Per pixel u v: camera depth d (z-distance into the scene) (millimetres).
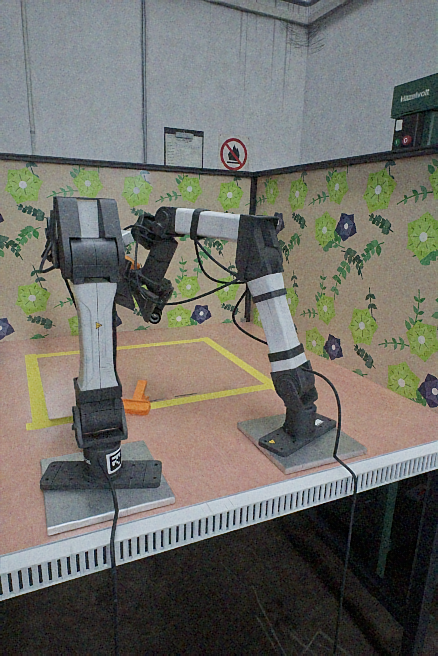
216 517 695
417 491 1697
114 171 1553
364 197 1235
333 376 1294
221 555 1632
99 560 624
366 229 1238
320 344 1475
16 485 741
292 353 858
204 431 944
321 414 1042
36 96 1959
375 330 1237
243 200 1788
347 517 1578
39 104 1972
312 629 1350
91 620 1358
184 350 1498
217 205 1747
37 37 1907
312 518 1523
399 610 1175
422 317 1087
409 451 893
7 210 1444
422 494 1707
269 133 2488
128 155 2190
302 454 839
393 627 1364
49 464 764
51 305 1577
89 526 650
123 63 2077
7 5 1834
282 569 1576
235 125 2390
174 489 743
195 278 1786
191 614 1388
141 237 1031
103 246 649
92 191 1539
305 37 2438
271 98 2441
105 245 651
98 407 711
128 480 725
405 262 1122
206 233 931
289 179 1563
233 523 717
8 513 672
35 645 1275
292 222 1567
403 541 1492
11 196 1439
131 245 1643
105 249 648
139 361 1375
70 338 1599
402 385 1163
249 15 2275
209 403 1085
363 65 2095
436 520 1039
